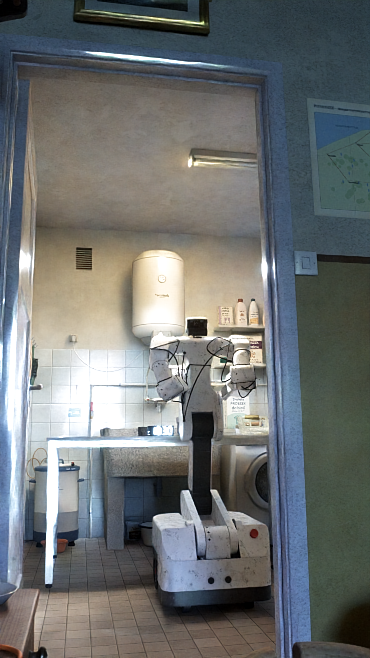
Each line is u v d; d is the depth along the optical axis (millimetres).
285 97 1936
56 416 4602
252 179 4023
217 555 2567
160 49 1865
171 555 2534
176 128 3334
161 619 2448
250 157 3636
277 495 1707
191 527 2631
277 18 1996
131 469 4065
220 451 4219
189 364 3085
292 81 1954
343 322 1813
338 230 1874
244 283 5125
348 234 1878
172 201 4389
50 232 4885
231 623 2381
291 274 1795
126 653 2057
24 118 1885
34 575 3247
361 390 1780
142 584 3041
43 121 3230
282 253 1803
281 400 1725
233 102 3074
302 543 1638
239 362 2958
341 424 1746
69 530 4106
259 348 4879
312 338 1783
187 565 2526
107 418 4674
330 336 1795
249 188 4171
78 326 4775
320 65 1990
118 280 4915
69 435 4592
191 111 3157
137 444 3209
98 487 4556
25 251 2290
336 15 2048
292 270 1798
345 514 1694
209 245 5133
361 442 1747
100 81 1940
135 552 3891
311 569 1643
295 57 1977
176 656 2024
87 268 5089
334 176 1908
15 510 2033
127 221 4787
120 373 4765
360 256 1870
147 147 3552
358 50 2035
